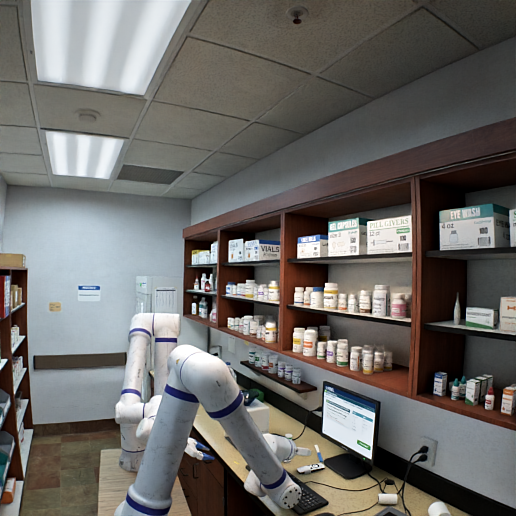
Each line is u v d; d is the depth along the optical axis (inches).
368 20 43.30
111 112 73.64
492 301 46.15
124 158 106.52
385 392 63.85
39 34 43.39
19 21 39.84
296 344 71.92
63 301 142.41
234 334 94.13
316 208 68.29
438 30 43.19
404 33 45.18
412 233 45.73
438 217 46.56
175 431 43.29
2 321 94.09
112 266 152.79
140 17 42.90
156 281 133.34
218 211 139.48
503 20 37.85
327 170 81.03
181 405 43.93
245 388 113.08
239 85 63.86
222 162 112.17
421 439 54.54
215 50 52.31
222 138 91.46
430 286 45.35
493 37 42.12
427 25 42.52
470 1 35.85
